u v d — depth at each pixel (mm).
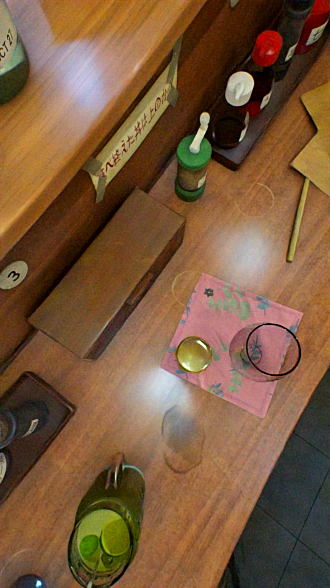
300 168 570
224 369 499
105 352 507
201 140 480
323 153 582
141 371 500
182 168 520
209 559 444
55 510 458
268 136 599
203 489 461
